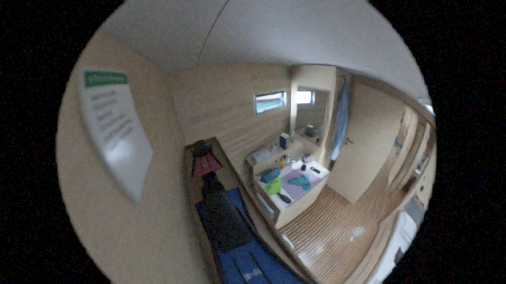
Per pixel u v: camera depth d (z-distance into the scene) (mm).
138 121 178
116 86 91
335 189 1687
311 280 128
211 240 240
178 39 216
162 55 288
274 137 1713
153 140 270
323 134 1172
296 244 1138
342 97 843
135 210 105
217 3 95
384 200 1041
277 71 1315
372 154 953
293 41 353
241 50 529
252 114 1286
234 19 177
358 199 1383
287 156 1332
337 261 697
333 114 1016
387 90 517
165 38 174
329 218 1323
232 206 321
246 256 204
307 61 838
